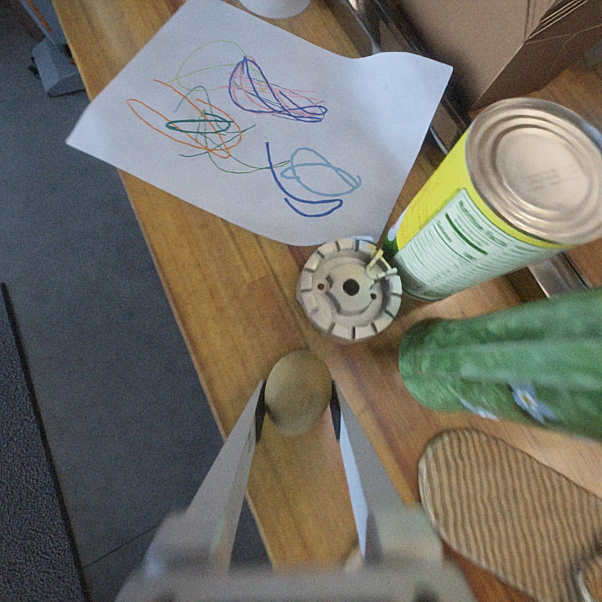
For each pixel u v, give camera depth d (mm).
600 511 170
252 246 198
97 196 1324
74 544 984
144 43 234
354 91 241
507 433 182
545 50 204
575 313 83
